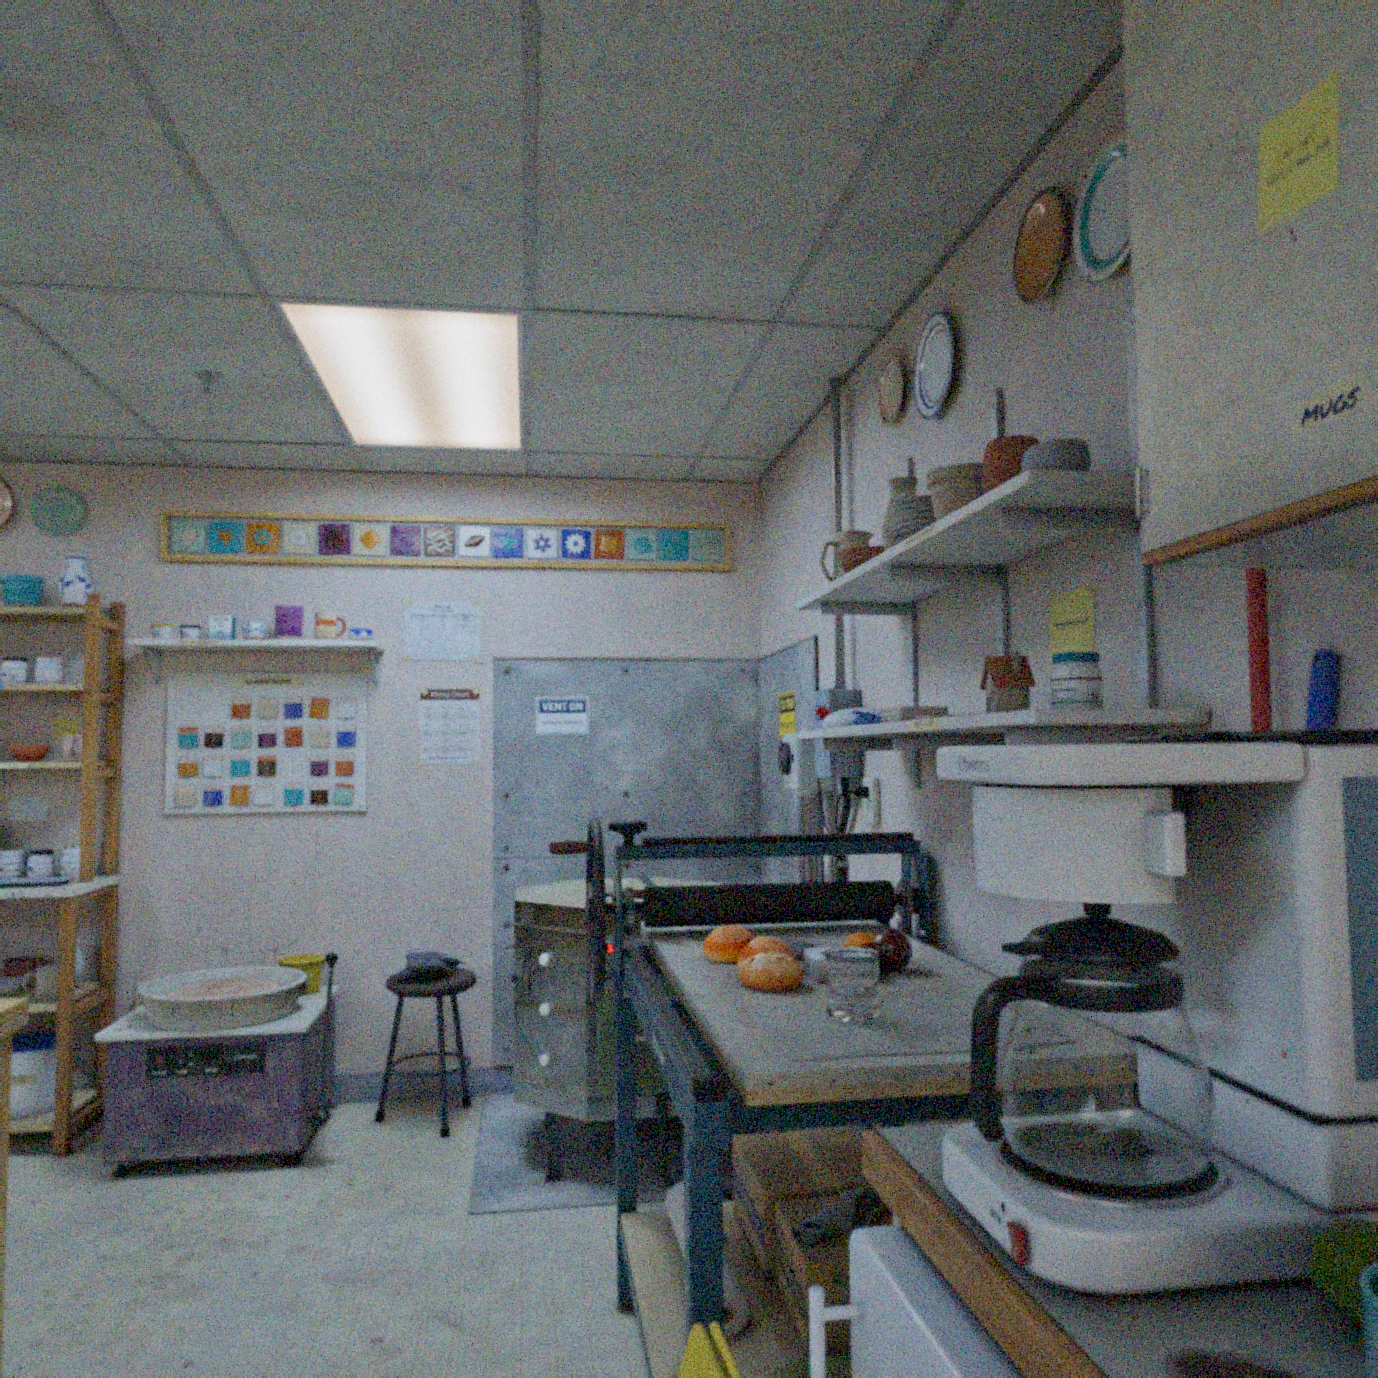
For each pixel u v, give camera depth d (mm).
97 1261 2671
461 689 4048
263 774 3902
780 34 1613
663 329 2721
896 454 2684
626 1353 2238
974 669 2216
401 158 1930
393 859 3973
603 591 4154
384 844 3972
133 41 1613
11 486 3860
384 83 1716
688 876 4113
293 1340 2300
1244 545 930
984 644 2167
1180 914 812
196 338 2756
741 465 4000
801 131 1865
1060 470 1436
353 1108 3821
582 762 4081
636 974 2082
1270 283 850
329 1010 3479
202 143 1881
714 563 4216
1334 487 782
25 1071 3457
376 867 3962
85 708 3606
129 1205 3005
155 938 3834
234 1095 3240
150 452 3774
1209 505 926
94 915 3809
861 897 2409
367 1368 2192
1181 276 966
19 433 3535
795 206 2119
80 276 2394
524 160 1941
